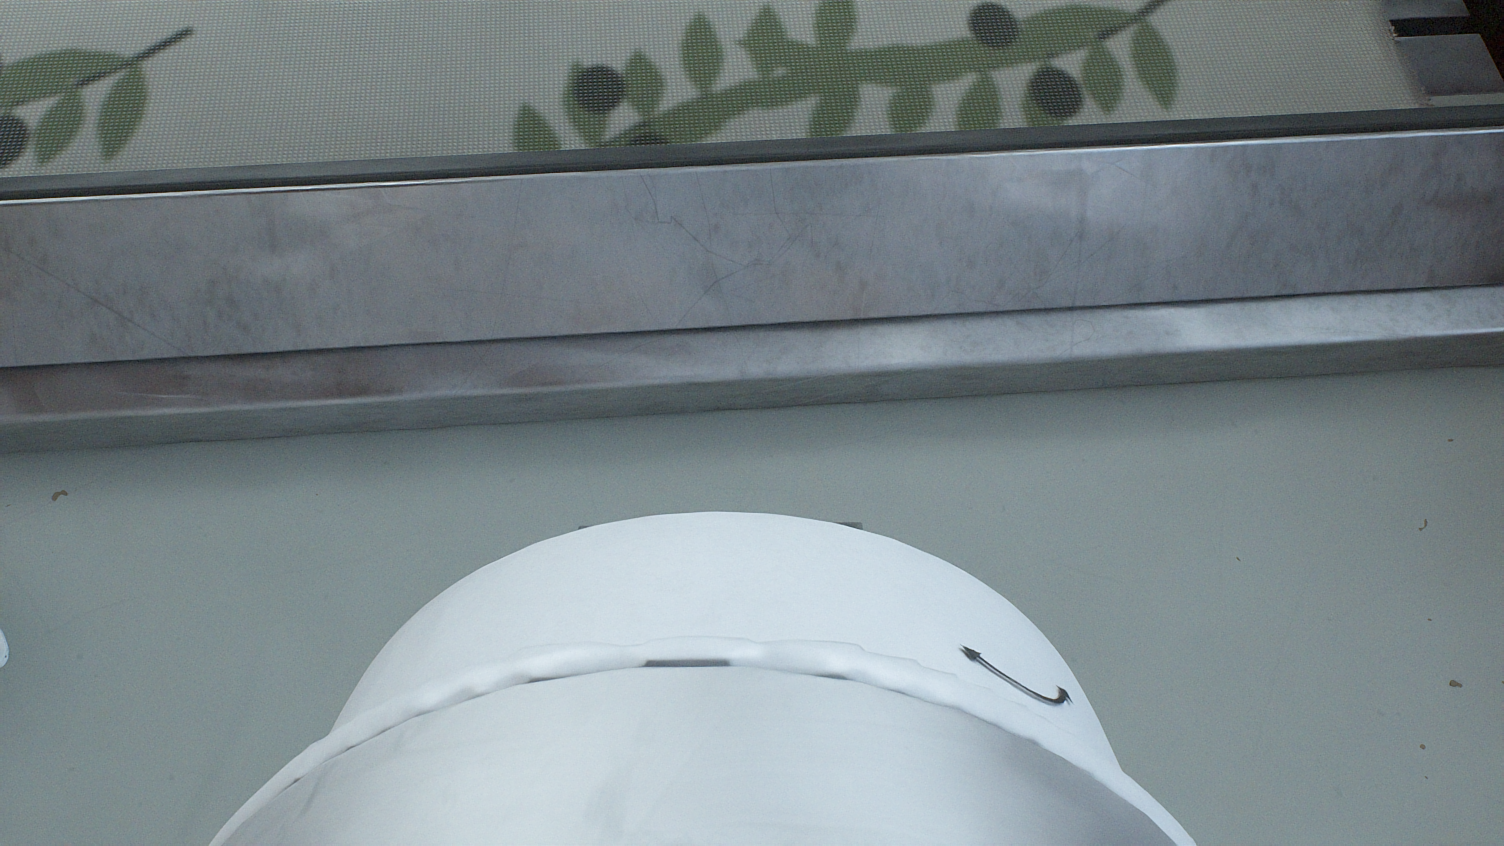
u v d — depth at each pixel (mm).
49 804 291
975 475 336
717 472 335
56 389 323
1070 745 75
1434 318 340
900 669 74
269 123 389
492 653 103
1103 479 336
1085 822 67
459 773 65
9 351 322
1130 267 334
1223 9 420
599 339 333
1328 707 306
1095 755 76
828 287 331
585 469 335
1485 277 343
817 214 322
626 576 110
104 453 335
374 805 65
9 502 327
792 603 105
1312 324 339
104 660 307
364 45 406
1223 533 328
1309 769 299
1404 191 331
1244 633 315
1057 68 406
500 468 334
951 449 339
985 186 322
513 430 340
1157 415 345
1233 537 328
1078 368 337
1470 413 347
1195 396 348
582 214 318
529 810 61
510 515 328
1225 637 315
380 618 314
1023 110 396
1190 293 339
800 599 106
